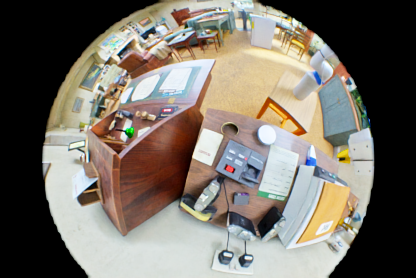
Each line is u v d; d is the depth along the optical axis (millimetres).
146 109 457
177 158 396
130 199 191
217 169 328
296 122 353
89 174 121
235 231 256
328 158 224
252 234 246
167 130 279
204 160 371
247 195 322
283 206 302
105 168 138
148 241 197
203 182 381
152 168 263
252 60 930
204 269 158
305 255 122
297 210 214
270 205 318
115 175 137
